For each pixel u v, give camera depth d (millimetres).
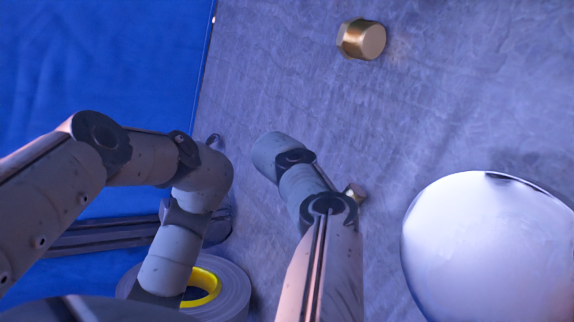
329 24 289
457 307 182
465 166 189
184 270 127
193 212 133
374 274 243
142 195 618
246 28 421
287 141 139
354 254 87
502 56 175
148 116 540
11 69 429
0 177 64
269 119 370
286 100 343
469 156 188
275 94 361
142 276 123
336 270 79
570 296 143
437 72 205
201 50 532
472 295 176
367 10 253
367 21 228
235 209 440
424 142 211
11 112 451
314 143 303
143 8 466
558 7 156
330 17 288
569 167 152
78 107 486
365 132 252
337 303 72
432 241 194
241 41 433
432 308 194
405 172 222
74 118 86
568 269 143
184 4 488
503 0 175
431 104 207
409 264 207
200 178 128
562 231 145
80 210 79
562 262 145
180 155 118
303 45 320
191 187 129
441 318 190
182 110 564
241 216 425
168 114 555
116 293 343
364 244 251
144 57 497
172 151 114
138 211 631
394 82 231
